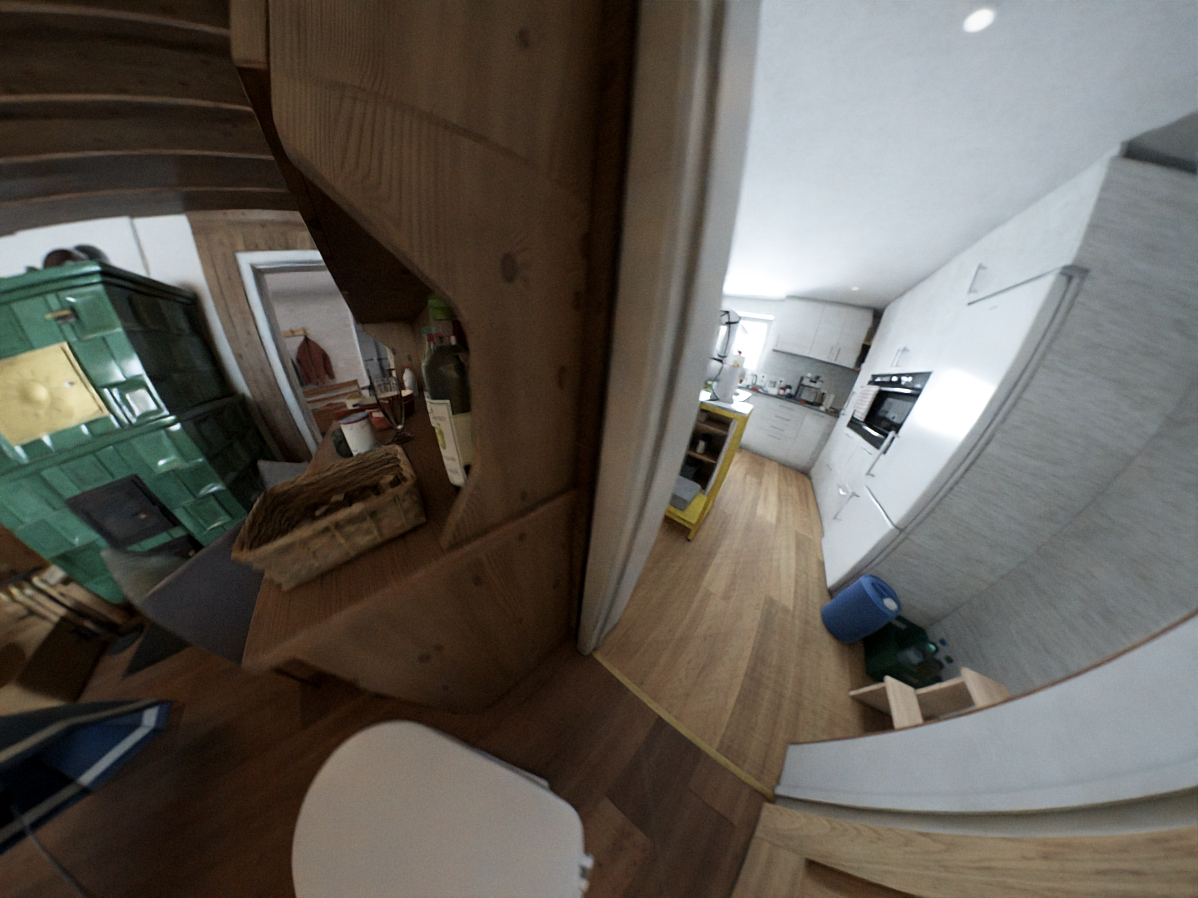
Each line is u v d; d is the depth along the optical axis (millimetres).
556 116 107
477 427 234
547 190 149
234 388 795
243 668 410
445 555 254
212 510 581
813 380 2107
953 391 465
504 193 130
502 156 110
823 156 385
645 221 155
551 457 339
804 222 812
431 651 304
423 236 114
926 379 658
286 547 153
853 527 1001
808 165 456
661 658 805
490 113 83
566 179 152
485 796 205
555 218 171
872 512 870
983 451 341
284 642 121
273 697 392
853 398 1637
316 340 2222
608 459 317
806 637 802
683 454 462
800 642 787
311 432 1324
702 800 373
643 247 169
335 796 140
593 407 322
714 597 1057
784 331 2188
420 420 697
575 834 172
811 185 548
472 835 155
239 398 804
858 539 906
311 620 147
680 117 90
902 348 910
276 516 202
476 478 257
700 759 476
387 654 237
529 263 182
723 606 1007
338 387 2717
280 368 985
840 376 2080
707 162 123
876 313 1454
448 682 376
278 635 123
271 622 129
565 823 185
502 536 310
